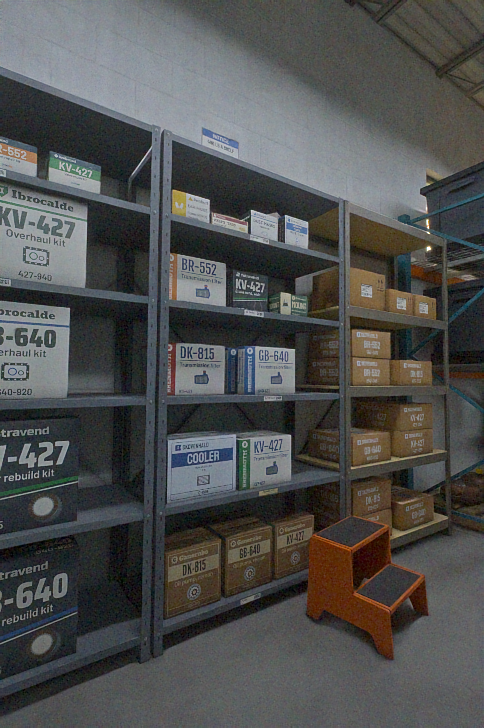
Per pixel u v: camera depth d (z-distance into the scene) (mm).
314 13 2759
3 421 1256
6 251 1264
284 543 1875
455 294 2881
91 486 1801
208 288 1777
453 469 3577
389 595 1582
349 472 2091
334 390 2706
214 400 1648
